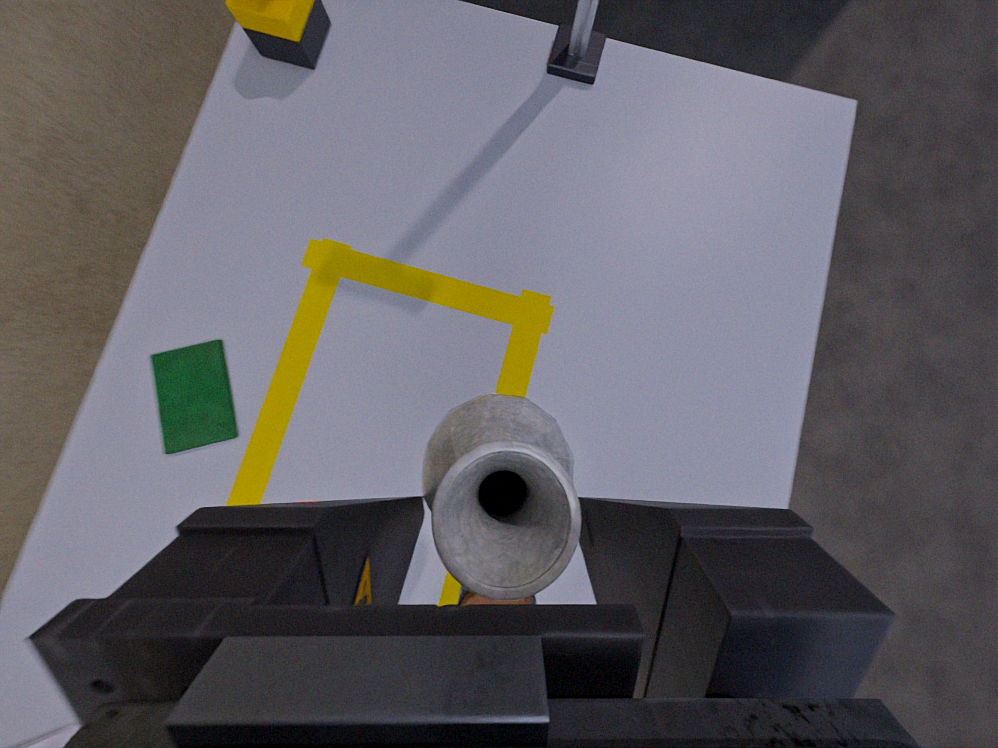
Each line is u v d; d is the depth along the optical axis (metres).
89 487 0.346
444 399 0.361
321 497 0.349
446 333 0.369
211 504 0.346
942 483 1.078
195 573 0.053
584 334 0.371
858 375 1.112
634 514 0.082
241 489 0.348
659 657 0.069
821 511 1.064
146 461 0.350
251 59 0.400
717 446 0.360
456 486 0.080
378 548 0.093
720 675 0.052
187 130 0.461
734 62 1.228
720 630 0.051
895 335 1.128
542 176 0.390
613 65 0.406
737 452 0.359
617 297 0.376
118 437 0.352
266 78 0.398
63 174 0.355
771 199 0.391
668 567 0.065
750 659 0.051
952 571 1.050
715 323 0.374
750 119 0.401
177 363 0.353
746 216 0.388
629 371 0.367
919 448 1.089
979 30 1.256
